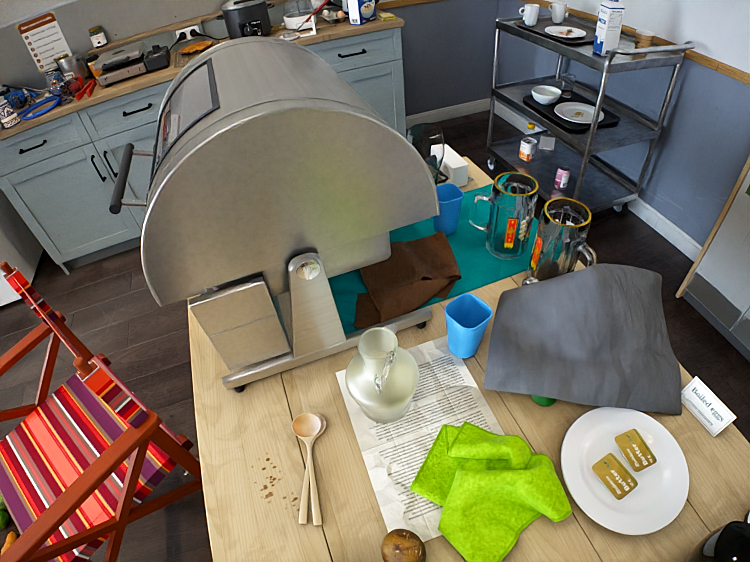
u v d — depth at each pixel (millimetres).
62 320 1049
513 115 2843
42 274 2257
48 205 1912
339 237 572
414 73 2723
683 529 457
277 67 555
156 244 479
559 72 2173
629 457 521
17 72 1865
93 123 1754
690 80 1511
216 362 739
